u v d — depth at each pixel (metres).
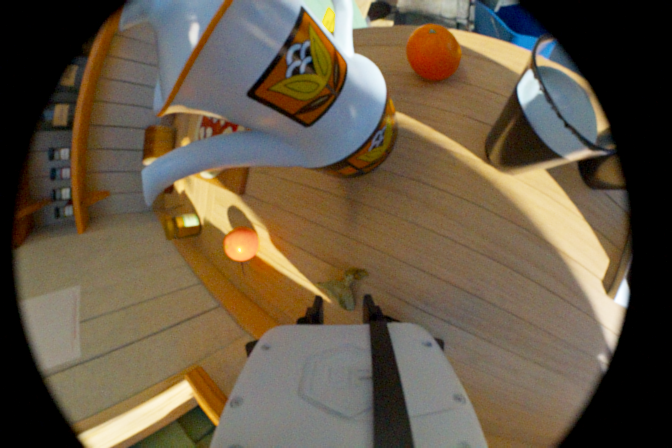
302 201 0.259
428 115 0.154
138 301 0.249
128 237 0.408
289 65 0.057
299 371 0.065
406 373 0.058
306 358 0.073
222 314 0.321
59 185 0.230
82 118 0.183
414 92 0.154
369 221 0.214
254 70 0.051
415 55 0.109
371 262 0.221
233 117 0.077
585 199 0.068
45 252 0.153
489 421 0.142
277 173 0.275
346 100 0.096
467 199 0.152
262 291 0.343
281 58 0.052
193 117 0.429
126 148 0.437
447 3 0.425
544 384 0.097
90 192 0.358
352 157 0.136
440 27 0.077
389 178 0.193
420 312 0.197
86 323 0.142
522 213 0.120
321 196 0.242
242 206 0.333
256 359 0.073
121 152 0.425
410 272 0.198
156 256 0.394
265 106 0.074
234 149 0.098
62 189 0.208
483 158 0.134
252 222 0.325
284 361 0.071
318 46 0.057
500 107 0.107
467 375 0.167
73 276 0.183
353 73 0.088
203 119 0.353
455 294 0.172
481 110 0.121
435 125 0.153
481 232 0.149
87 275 0.213
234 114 0.074
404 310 0.208
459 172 0.151
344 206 0.227
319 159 0.138
